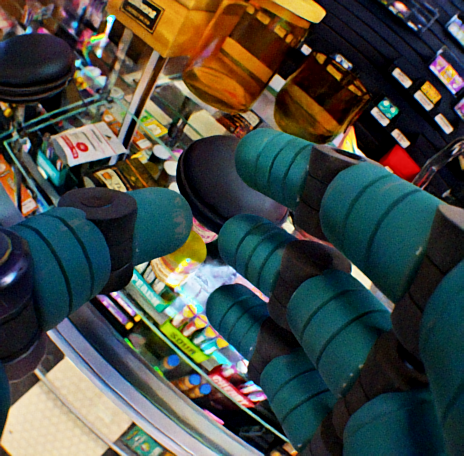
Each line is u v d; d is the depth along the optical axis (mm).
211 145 200
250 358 134
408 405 55
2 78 149
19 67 154
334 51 1463
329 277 101
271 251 120
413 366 65
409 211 65
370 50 1362
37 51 166
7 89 154
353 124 1628
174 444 125
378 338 75
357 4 1253
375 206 73
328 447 79
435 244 55
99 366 129
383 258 68
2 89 153
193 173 186
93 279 97
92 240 97
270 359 122
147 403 131
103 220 102
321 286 99
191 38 299
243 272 128
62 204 105
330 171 92
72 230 93
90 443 766
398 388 60
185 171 192
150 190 135
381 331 79
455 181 1443
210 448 132
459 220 53
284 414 102
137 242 119
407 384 60
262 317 138
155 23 281
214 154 195
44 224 87
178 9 259
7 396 53
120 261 114
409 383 61
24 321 70
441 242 54
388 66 1357
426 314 50
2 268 63
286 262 111
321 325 90
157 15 274
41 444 675
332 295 94
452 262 50
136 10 284
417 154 1506
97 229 101
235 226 133
